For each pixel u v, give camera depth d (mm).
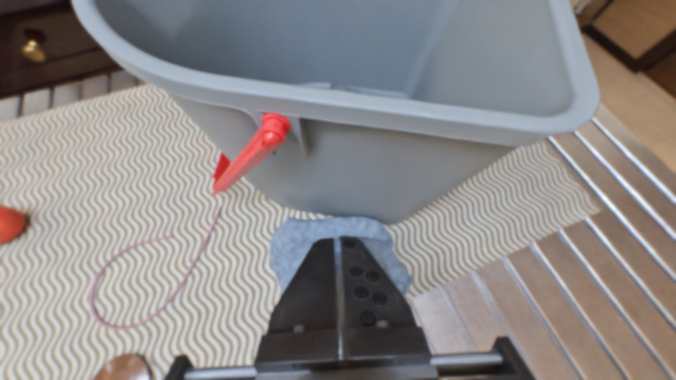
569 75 132
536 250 356
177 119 440
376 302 126
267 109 132
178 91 135
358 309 123
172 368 103
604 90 1475
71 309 319
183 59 269
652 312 322
